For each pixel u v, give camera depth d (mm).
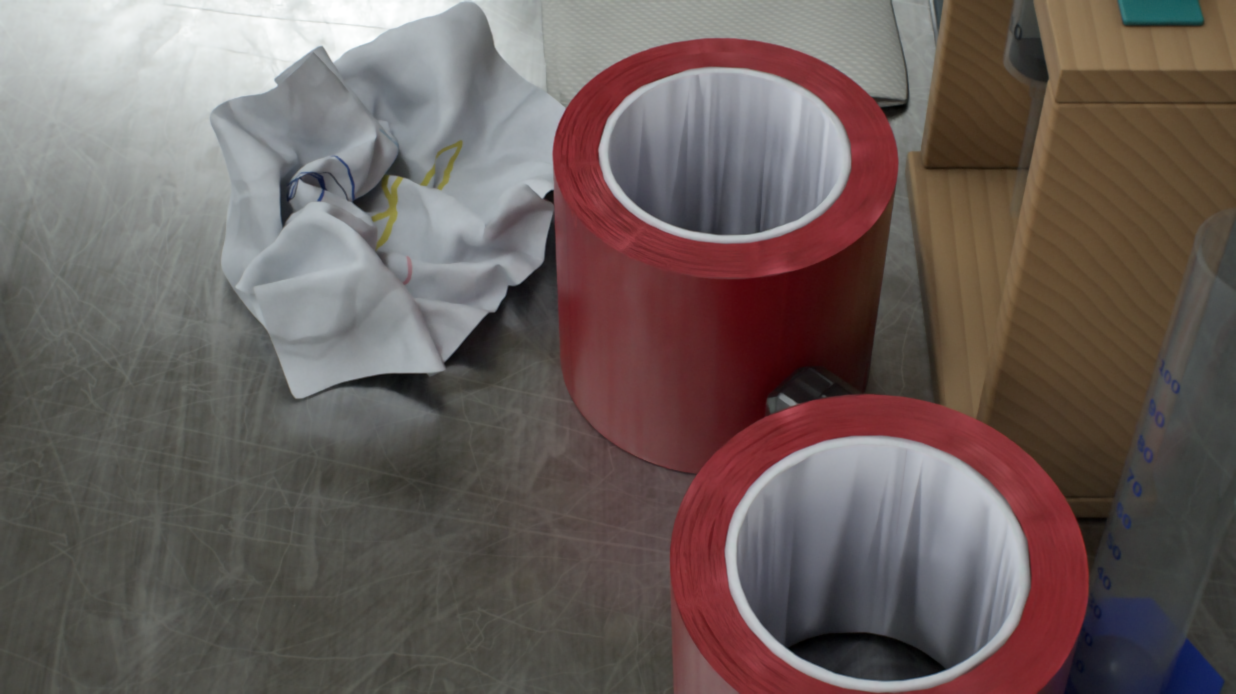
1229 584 653
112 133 798
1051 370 612
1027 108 742
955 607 600
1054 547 537
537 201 723
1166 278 580
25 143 794
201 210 769
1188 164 545
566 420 699
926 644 628
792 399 632
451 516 672
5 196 774
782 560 593
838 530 593
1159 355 510
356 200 767
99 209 769
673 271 610
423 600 649
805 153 680
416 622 643
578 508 674
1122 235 567
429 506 674
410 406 704
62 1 853
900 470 569
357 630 641
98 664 633
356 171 735
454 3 852
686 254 615
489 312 714
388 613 646
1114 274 579
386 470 685
